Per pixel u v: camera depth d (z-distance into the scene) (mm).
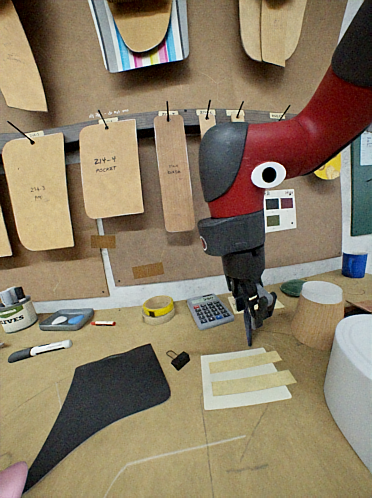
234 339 306
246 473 119
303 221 537
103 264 492
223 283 548
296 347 252
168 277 518
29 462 144
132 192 415
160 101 425
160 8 336
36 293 479
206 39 404
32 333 358
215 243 204
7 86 335
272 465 122
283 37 372
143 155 450
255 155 163
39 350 278
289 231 537
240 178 172
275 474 118
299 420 147
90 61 384
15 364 260
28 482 132
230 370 230
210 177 184
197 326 367
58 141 368
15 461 147
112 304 520
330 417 146
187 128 425
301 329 262
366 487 116
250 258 215
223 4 396
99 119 380
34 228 398
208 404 180
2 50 327
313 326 242
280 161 169
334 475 118
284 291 453
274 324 330
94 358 277
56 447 147
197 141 459
